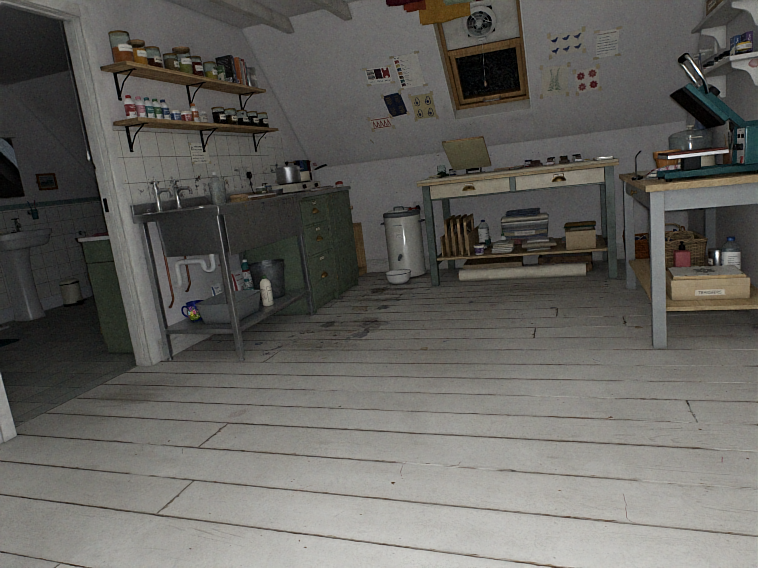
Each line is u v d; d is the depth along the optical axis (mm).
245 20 4132
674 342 2612
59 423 2524
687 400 2027
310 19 4167
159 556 1497
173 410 2516
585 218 4706
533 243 4259
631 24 3785
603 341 2740
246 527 1579
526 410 2096
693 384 2147
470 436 1956
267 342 3434
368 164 5240
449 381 2468
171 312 3428
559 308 3411
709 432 1787
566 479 1625
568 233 4101
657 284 2498
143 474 1959
